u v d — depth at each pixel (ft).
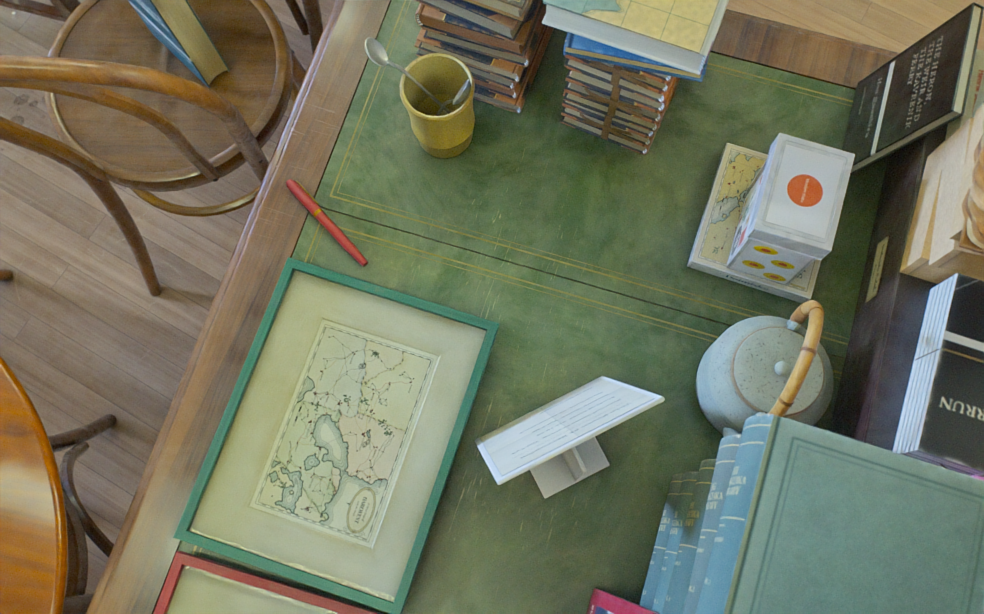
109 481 5.549
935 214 2.644
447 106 3.348
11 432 3.144
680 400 3.090
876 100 3.187
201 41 4.305
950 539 1.898
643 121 3.088
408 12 3.505
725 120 3.364
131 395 5.689
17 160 6.128
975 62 2.827
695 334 3.150
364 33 3.483
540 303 3.188
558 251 3.238
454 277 3.218
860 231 3.241
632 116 3.086
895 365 2.680
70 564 4.316
